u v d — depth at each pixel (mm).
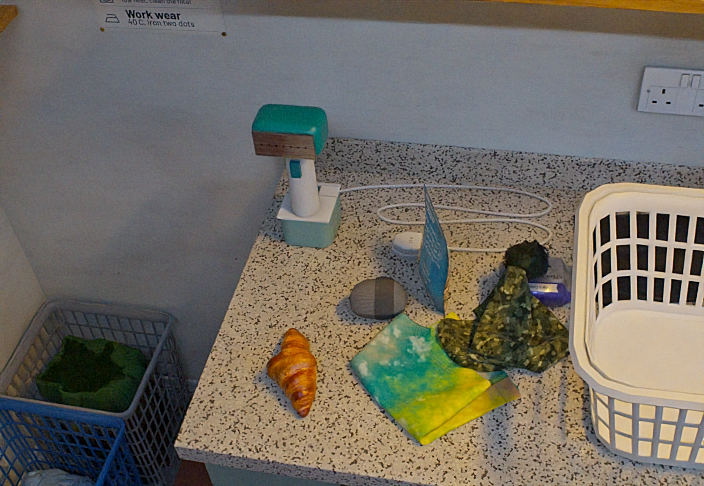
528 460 1166
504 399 1231
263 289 1421
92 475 2141
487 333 1278
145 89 1592
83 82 1611
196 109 1602
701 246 1234
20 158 1799
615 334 1302
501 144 1515
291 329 1335
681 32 1289
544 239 1455
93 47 1546
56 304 2105
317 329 1354
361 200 1555
